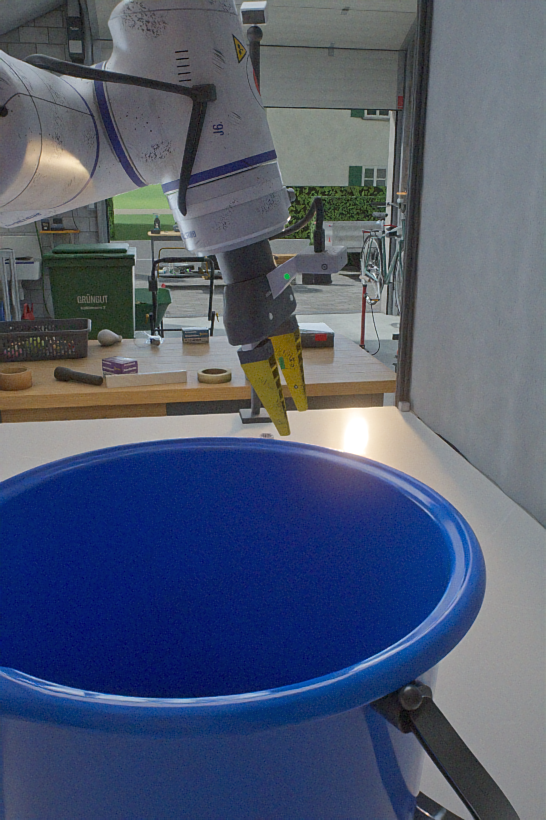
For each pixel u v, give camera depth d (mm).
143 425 1343
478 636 708
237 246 573
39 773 266
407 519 401
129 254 3893
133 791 253
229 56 530
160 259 3816
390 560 420
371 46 6998
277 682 505
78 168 502
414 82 1280
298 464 461
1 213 582
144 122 536
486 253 1081
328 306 8506
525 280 965
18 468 1133
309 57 6971
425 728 249
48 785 266
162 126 537
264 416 1360
